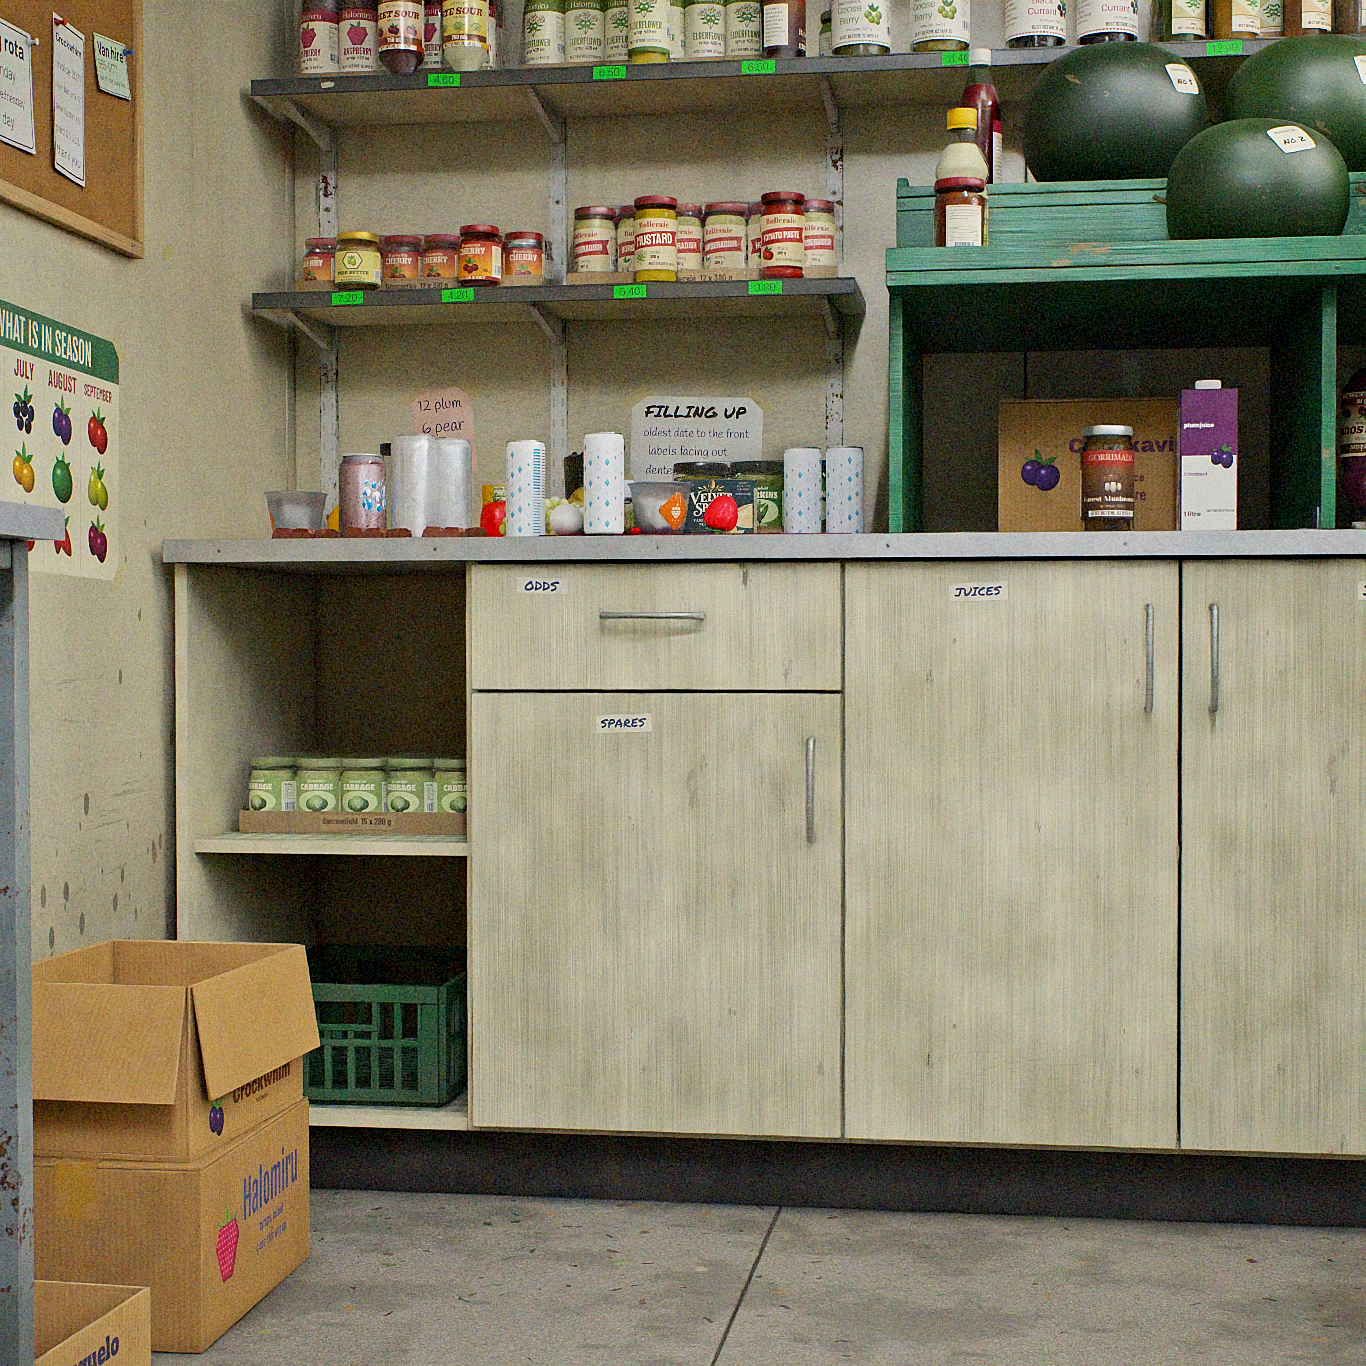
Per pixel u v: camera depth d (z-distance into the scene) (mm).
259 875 3311
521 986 2942
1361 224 2906
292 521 3126
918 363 3265
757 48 3312
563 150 3495
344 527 3060
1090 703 2821
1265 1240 2795
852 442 3449
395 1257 2721
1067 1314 2486
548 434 3522
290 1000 2619
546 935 2936
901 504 2842
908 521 2989
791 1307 2514
